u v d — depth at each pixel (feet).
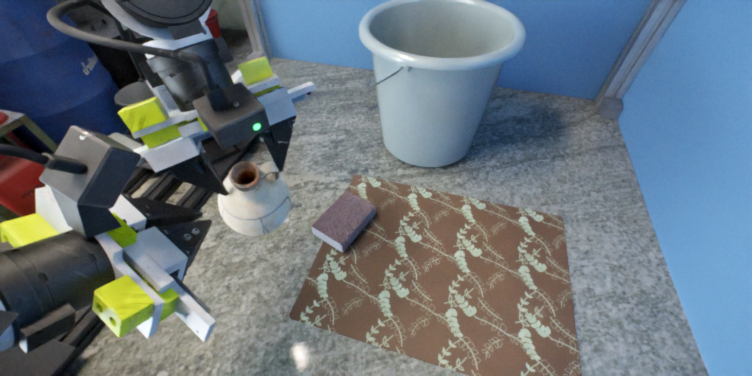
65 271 0.713
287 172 2.335
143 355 1.542
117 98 6.443
